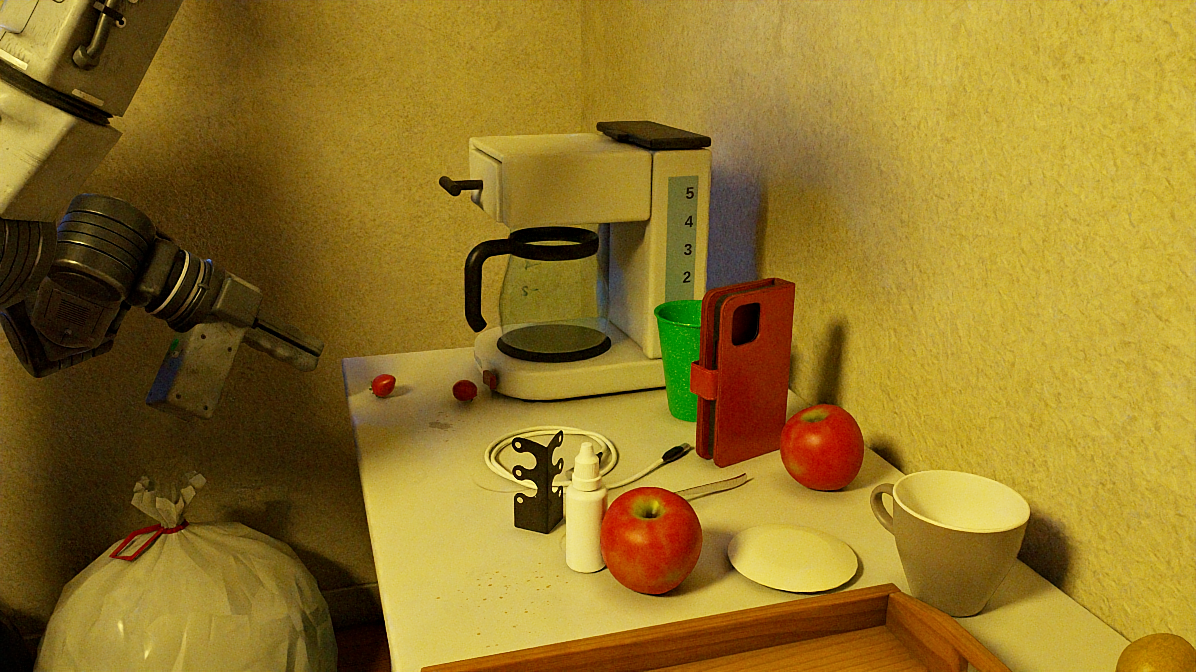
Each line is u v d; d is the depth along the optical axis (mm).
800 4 980
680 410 947
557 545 727
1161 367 601
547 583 678
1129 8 601
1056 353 685
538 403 992
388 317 1757
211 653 1392
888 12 840
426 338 1789
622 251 1069
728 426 843
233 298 854
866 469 853
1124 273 622
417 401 994
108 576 1439
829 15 930
